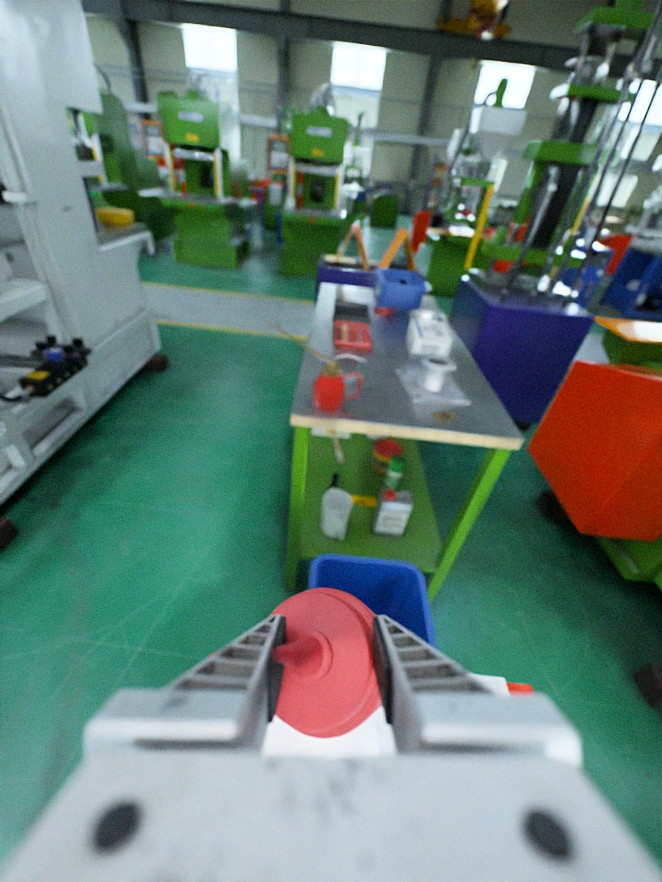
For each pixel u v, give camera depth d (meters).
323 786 0.056
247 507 1.744
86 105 1.800
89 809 0.052
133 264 2.372
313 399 0.952
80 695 1.097
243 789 0.056
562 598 1.513
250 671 0.100
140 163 5.534
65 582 1.369
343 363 1.194
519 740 0.068
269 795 0.055
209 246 5.134
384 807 0.053
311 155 4.390
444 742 0.068
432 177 13.767
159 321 3.466
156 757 0.061
